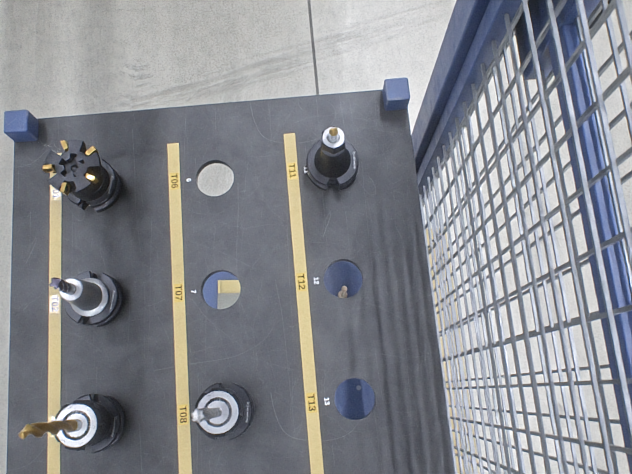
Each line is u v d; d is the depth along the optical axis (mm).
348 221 785
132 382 741
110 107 1710
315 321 757
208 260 774
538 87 574
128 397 737
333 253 775
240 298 763
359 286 1446
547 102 678
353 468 718
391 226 783
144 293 765
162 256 776
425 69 1731
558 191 550
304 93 1717
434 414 731
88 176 713
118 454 723
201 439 726
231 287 1445
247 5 1779
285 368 744
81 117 818
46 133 814
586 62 578
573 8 575
